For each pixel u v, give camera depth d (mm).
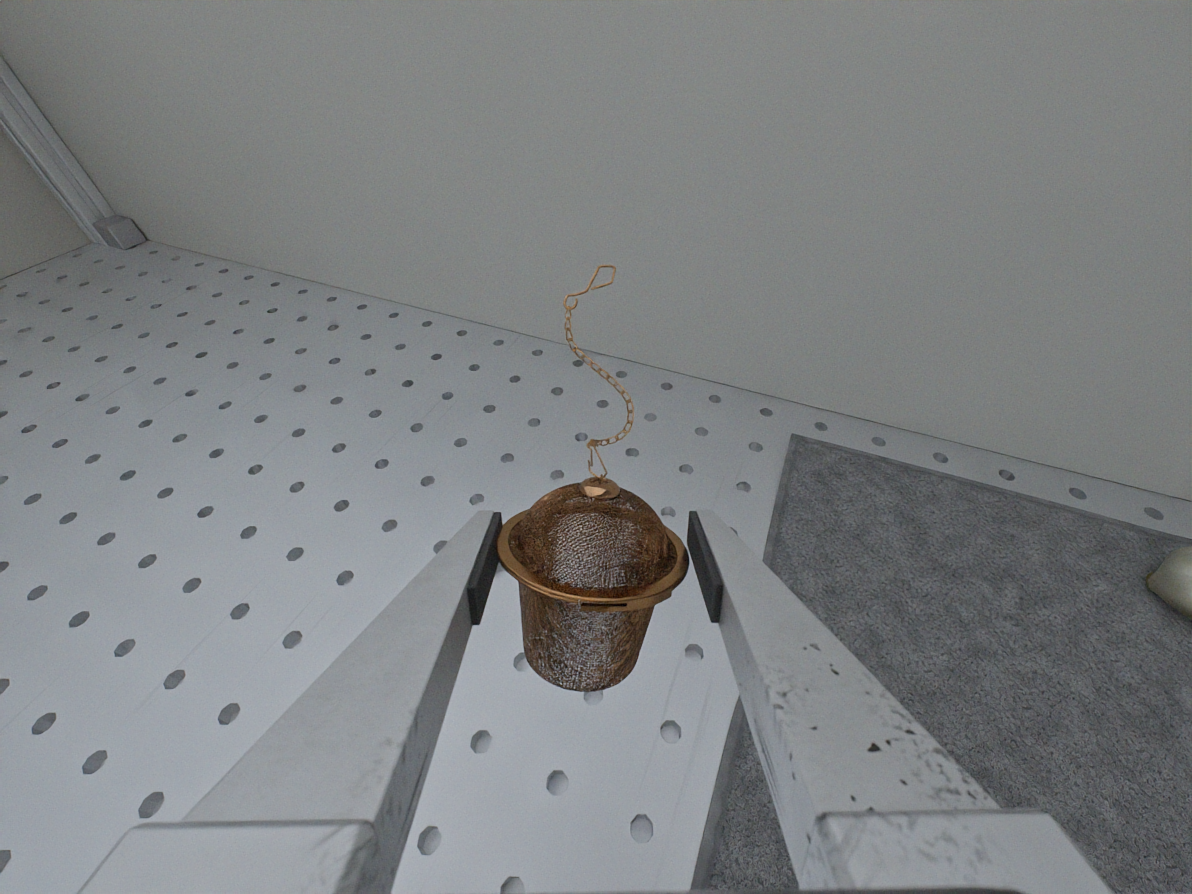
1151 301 325
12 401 519
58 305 650
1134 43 256
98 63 565
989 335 379
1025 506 398
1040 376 384
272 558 384
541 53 372
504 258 519
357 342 579
